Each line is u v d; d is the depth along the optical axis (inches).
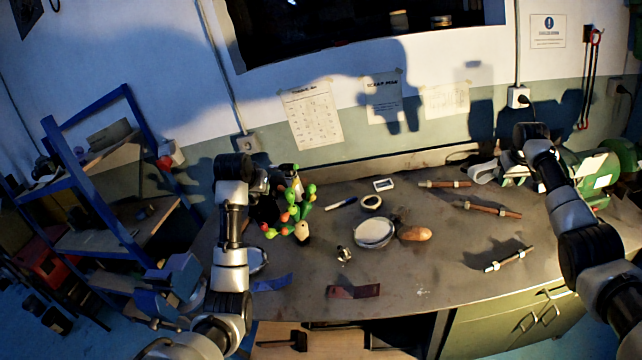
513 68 31.58
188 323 54.09
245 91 37.65
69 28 30.76
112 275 51.97
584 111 31.08
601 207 21.47
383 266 26.83
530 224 24.94
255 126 40.89
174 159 42.57
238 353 38.63
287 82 36.52
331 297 24.85
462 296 20.85
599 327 30.04
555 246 21.13
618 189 20.05
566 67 29.63
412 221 31.65
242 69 38.56
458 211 30.75
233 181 19.32
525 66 31.04
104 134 34.93
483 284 21.10
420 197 35.27
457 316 23.55
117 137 36.45
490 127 37.36
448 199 33.25
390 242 29.62
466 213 30.01
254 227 38.54
